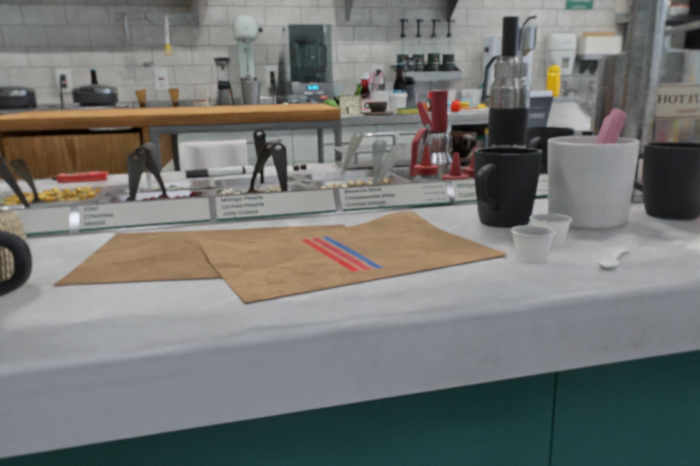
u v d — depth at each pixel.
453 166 0.990
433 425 0.640
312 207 0.839
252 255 0.647
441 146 1.163
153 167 0.881
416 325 0.480
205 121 1.757
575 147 0.719
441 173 1.168
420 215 0.833
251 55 3.173
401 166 1.311
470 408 0.647
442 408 0.638
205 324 0.470
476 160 0.752
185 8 3.155
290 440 0.600
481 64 3.645
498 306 0.499
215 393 0.450
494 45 3.431
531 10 3.645
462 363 0.500
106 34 3.090
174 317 0.486
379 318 0.476
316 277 0.571
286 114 1.791
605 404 0.694
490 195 0.742
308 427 0.602
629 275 0.564
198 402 0.448
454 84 3.631
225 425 0.578
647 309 0.536
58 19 3.019
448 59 3.491
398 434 0.631
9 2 2.949
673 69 0.999
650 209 0.789
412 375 0.490
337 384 0.474
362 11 3.390
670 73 1.001
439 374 0.496
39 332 0.462
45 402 0.419
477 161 0.749
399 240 0.700
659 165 0.761
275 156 0.811
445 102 1.149
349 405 0.608
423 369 0.491
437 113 1.154
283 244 0.687
